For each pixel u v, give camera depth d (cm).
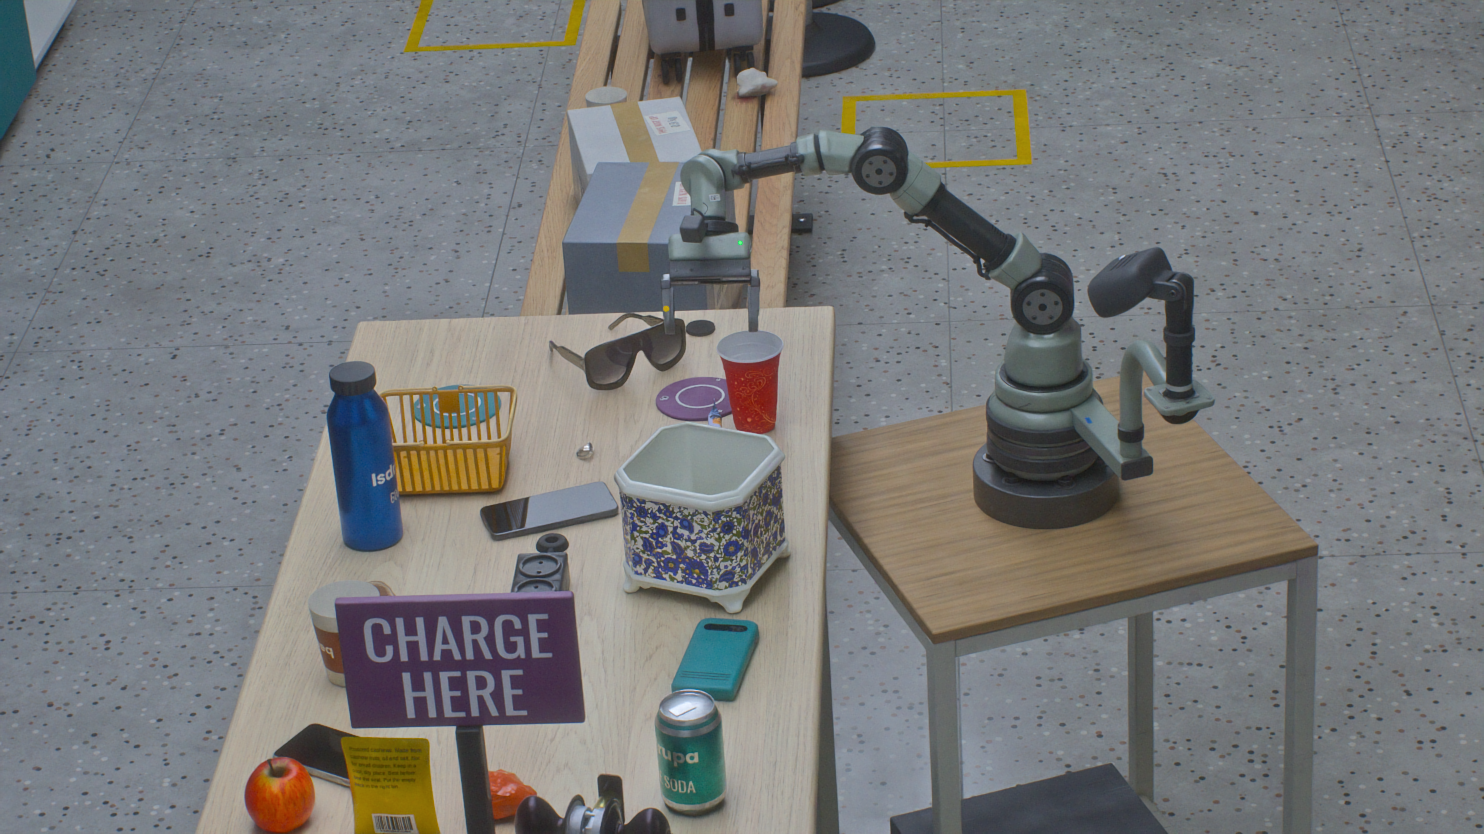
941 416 430.1
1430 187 670.5
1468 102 706.6
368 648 307.1
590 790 335.3
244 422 613.2
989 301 637.8
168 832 498.7
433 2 797.3
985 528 404.3
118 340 646.6
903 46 754.1
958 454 421.0
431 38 776.7
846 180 691.4
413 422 398.6
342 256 674.1
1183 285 356.0
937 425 428.1
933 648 385.1
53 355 642.6
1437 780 490.0
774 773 335.9
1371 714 506.2
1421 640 523.5
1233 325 622.6
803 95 732.7
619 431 402.0
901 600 393.3
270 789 328.8
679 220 515.3
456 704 309.6
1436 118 700.3
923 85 733.4
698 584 362.9
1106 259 650.8
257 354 637.5
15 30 730.9
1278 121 704.1
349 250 676.4
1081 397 400.0
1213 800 489.1
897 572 396.5
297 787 329.7
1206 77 727.4
